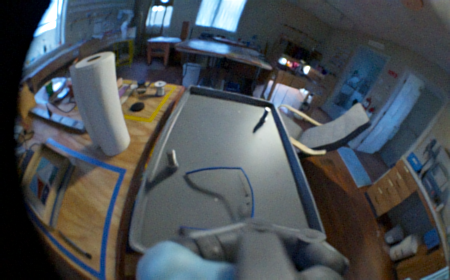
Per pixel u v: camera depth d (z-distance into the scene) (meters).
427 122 1.792
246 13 2.932
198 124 0.467
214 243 0.060
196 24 2.857
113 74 0.191
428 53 0.800
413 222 0.980
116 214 0.179
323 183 1.600
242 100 0.692
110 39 1.336
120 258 0.115
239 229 0.080
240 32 3.305
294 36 3.548
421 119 1.972
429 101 1.702
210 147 0.415
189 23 2.541
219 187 0.331
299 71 2.155
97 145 0.247
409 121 2.338
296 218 0.332
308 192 0.379
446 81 0.663
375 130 2.289
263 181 0.392
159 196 0.250
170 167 0.295
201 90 0.617
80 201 0.123
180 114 0.470
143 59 2.544
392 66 1.690
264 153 0.478
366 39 2.195
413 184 0.934
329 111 3.834
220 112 0.563
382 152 3.055
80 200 0.124
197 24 2.864
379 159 2.881
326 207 1.334
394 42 1.501
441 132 0.842
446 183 0.634
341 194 1.549
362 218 1.326
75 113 0.241
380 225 1.269
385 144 3.050
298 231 0.085
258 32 3.374
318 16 2.973
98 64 0.130
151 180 0.265
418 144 1.238
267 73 3.540
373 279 0.647
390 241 1.000
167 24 2.685
